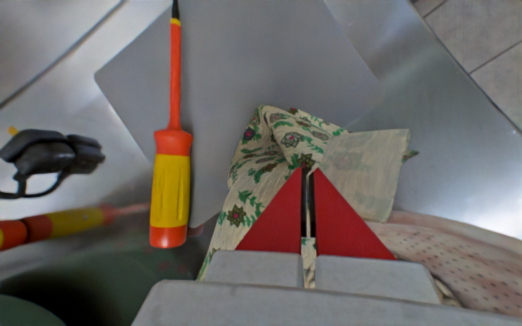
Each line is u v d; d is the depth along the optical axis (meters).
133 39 0.239
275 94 0.212
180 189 0.208
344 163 0.111
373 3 0.197
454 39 0.716
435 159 0.190
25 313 0.229
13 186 0.270
